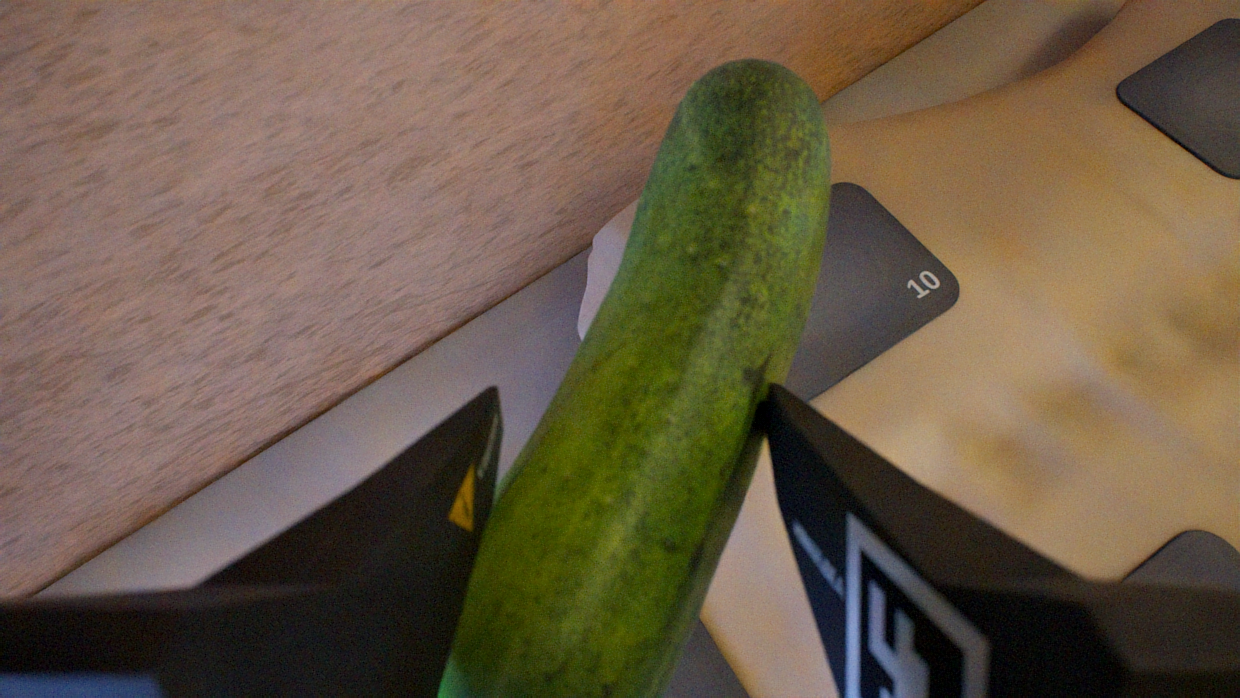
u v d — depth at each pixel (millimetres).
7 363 258
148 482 354
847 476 92
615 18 311
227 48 222
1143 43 339
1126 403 240
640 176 414
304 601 65
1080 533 219
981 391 244
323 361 366
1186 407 234
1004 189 285
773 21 379
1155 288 265
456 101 293
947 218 274
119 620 50
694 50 358
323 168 278
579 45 310
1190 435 229
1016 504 226
